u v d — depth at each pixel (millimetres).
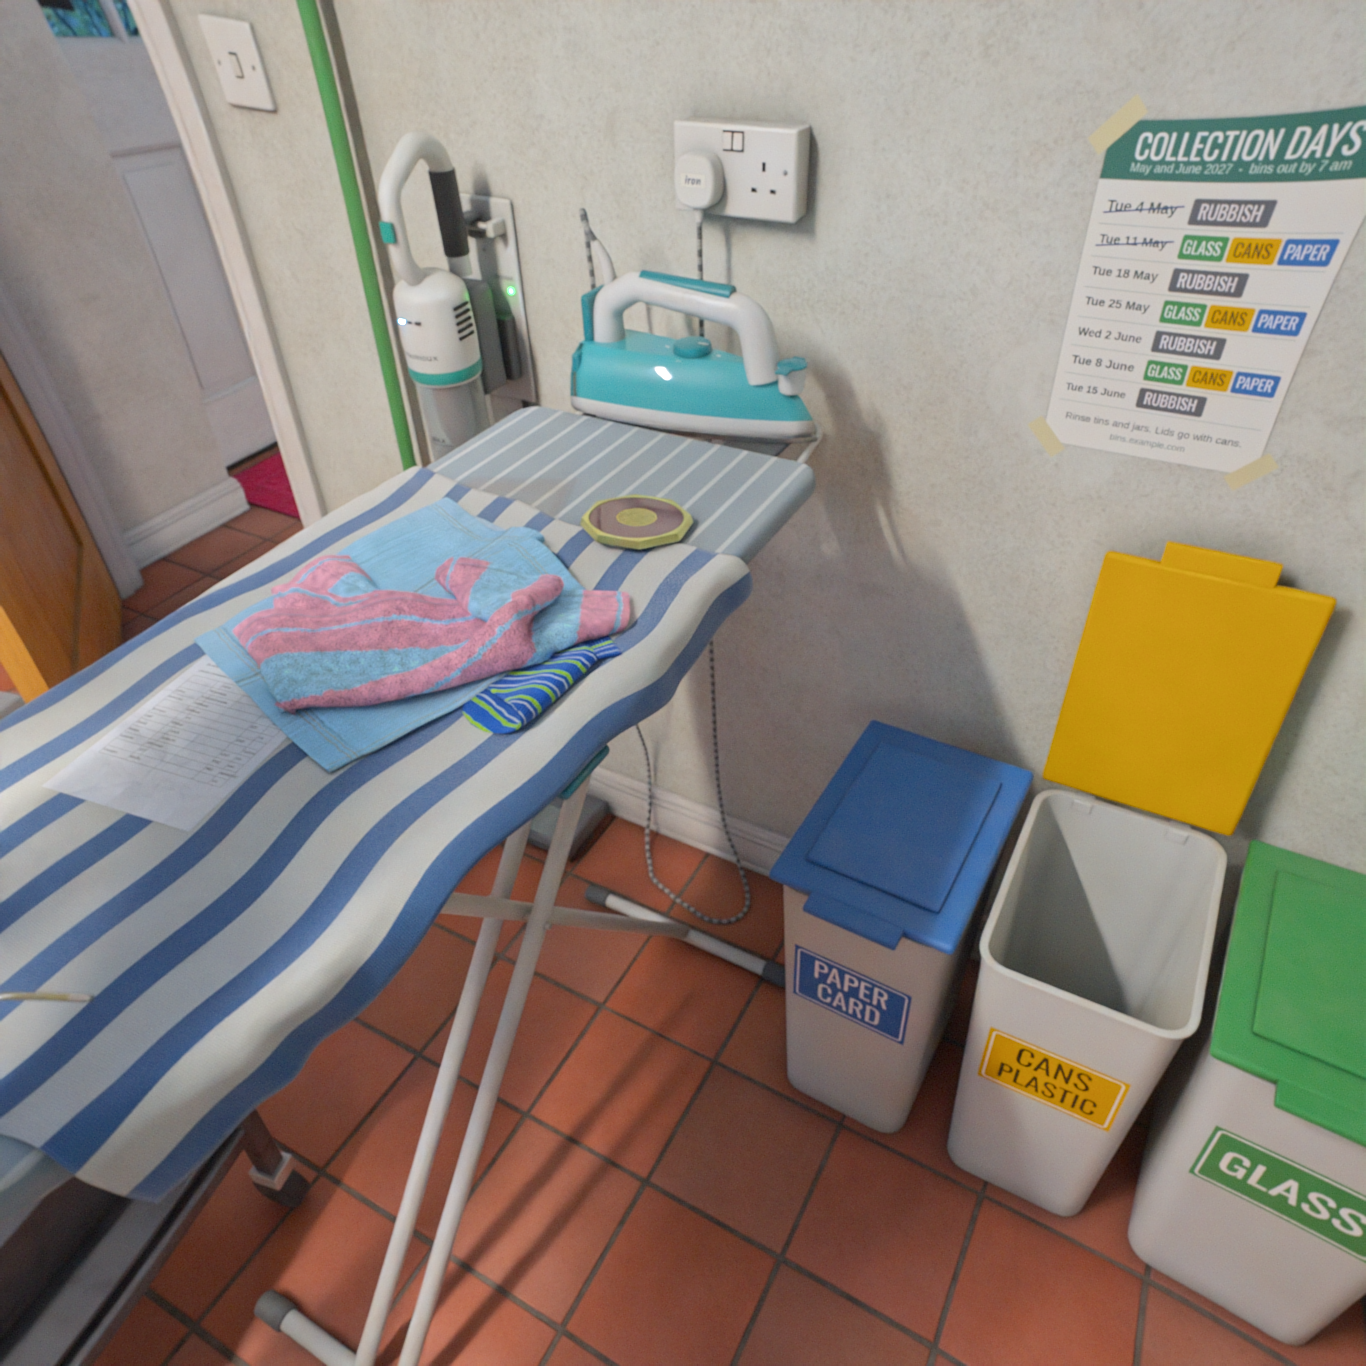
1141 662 1139
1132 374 1022
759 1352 1197
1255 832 1251
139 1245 1104
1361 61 838
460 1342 1215
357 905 596
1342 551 1022
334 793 674
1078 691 1193
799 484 1001
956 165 996
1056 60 914
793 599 1401
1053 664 1256
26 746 721
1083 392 1055
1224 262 933
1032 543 1179
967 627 1287
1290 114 864
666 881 1755
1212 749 1150
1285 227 901
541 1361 1199
